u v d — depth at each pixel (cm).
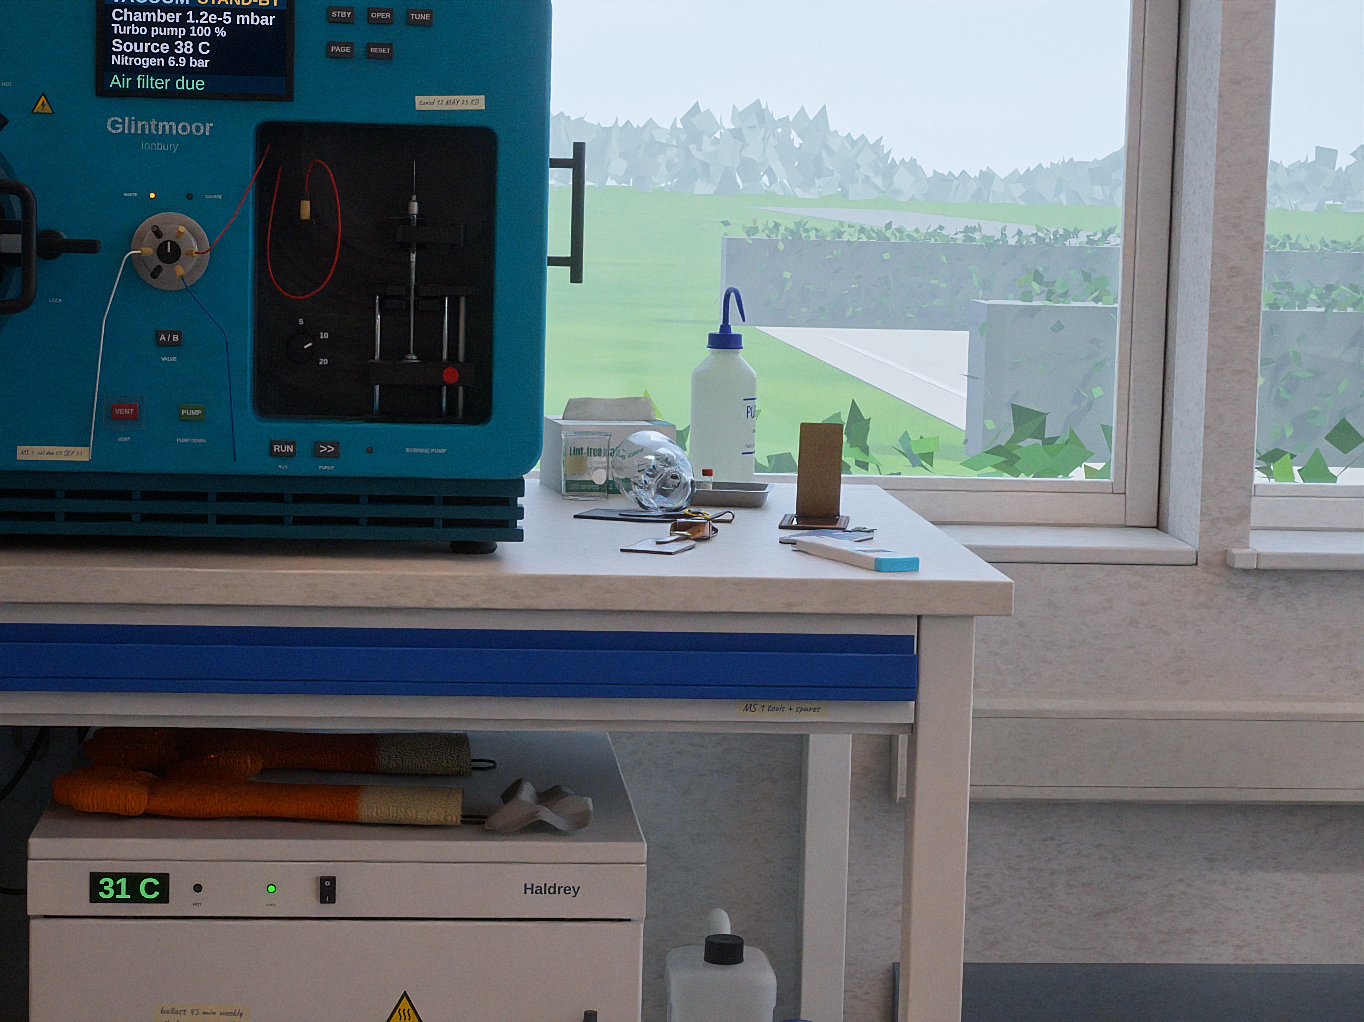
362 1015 286.3
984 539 371.2
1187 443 375.2
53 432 278.2
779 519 324.8
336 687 276.4
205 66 275.5
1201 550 369.2
